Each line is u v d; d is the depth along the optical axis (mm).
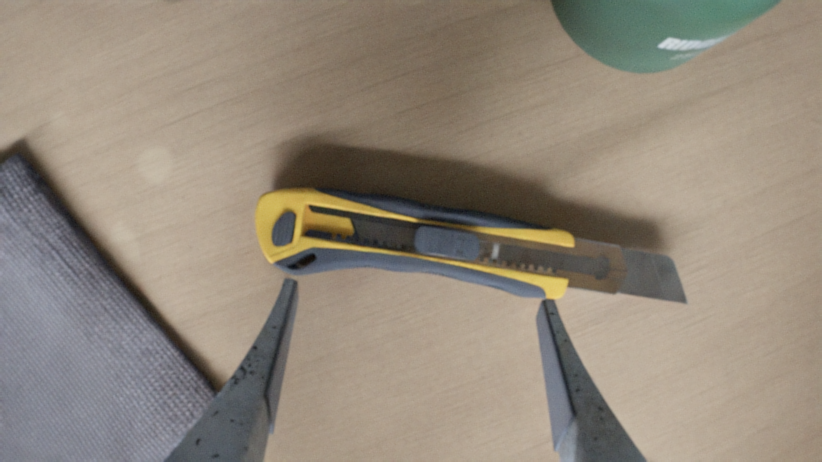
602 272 228
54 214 232
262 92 240
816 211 240
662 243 240
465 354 240
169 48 240
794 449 240
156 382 233
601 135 240
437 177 240
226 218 240
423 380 240
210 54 240
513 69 240
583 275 227
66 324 232
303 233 229
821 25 240
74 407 234
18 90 240
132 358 233
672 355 240
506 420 240
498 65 240
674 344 240
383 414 240
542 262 228
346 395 240
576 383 172
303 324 240
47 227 230
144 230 240
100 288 232
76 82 240
